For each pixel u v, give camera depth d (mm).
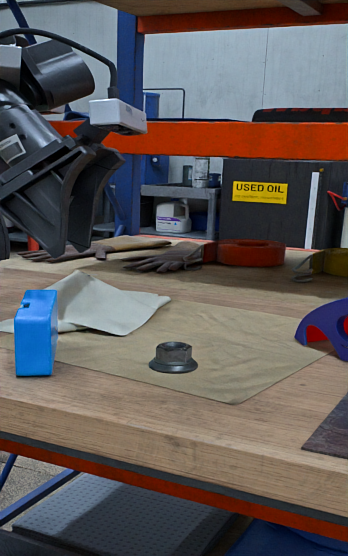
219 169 5297
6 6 5742
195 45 5119
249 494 535
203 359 658
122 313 783
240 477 471
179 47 5178
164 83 5308
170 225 4925
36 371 592
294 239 4410
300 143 879
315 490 448
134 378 599
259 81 4980
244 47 4963
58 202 585
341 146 858
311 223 4332
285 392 576
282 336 748
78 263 1282
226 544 1440
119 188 1682
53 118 5835
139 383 589
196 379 601
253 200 4461
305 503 454
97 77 5548
